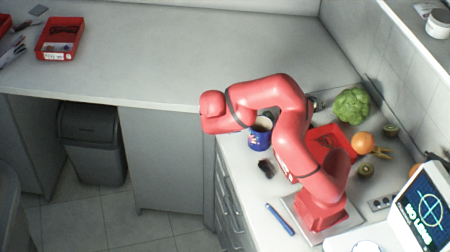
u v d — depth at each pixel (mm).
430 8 1376
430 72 1531
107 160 2373
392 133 1725
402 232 1302
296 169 1198
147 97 1847
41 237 2270
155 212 2449
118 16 2237
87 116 2297
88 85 1876
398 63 1706
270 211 1487
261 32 2200
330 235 1417
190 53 2061
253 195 1534
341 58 2089
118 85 1887
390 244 1331
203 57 2046
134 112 1902
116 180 2500
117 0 2327
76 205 2440
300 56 2085
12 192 1174
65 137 2385
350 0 1995
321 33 2220
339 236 1350
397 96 1742
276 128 1199
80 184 2545
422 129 1615
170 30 2176
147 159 2089
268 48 2115
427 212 1196
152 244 2304
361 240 1340
